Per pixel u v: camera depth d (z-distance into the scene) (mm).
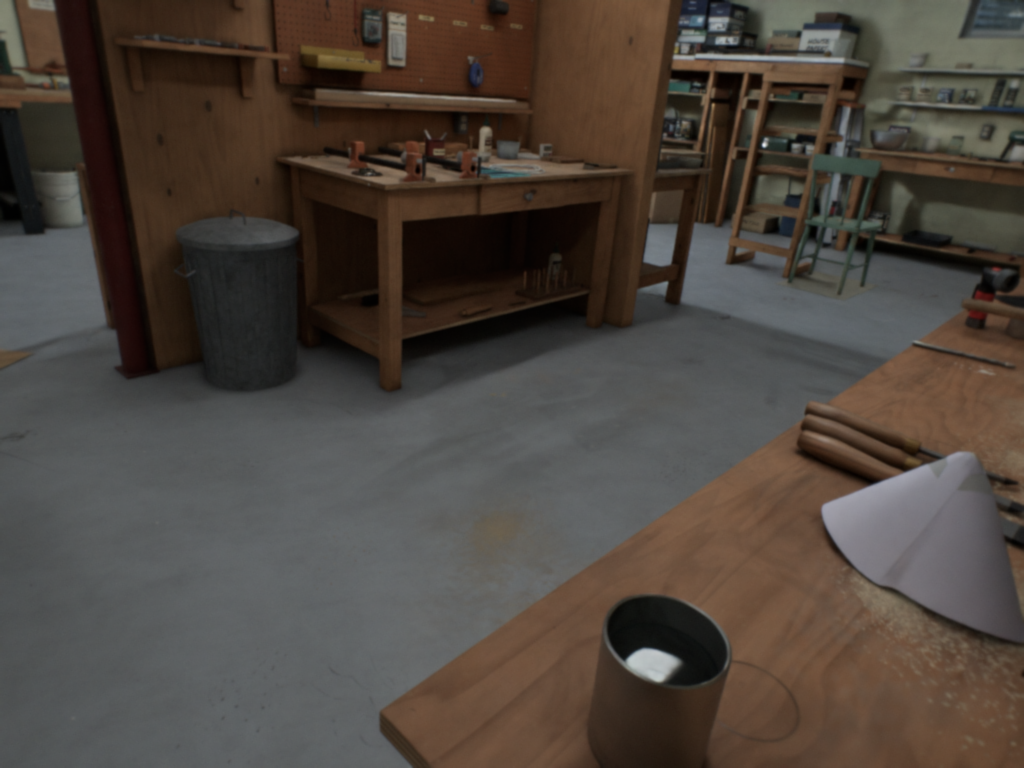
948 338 1255
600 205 3428
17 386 2550
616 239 3572
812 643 520
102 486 2008
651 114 3257
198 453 2211
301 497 2026
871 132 5758
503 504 2069
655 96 3220
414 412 2590
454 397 2738
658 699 368
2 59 4283
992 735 457
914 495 578
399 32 2982
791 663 500
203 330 2584
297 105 2811
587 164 3250
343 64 2741
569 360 3202
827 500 709
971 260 5934
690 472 2329
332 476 2142
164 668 1432
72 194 4751
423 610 1636
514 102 3488
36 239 4457
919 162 5526
